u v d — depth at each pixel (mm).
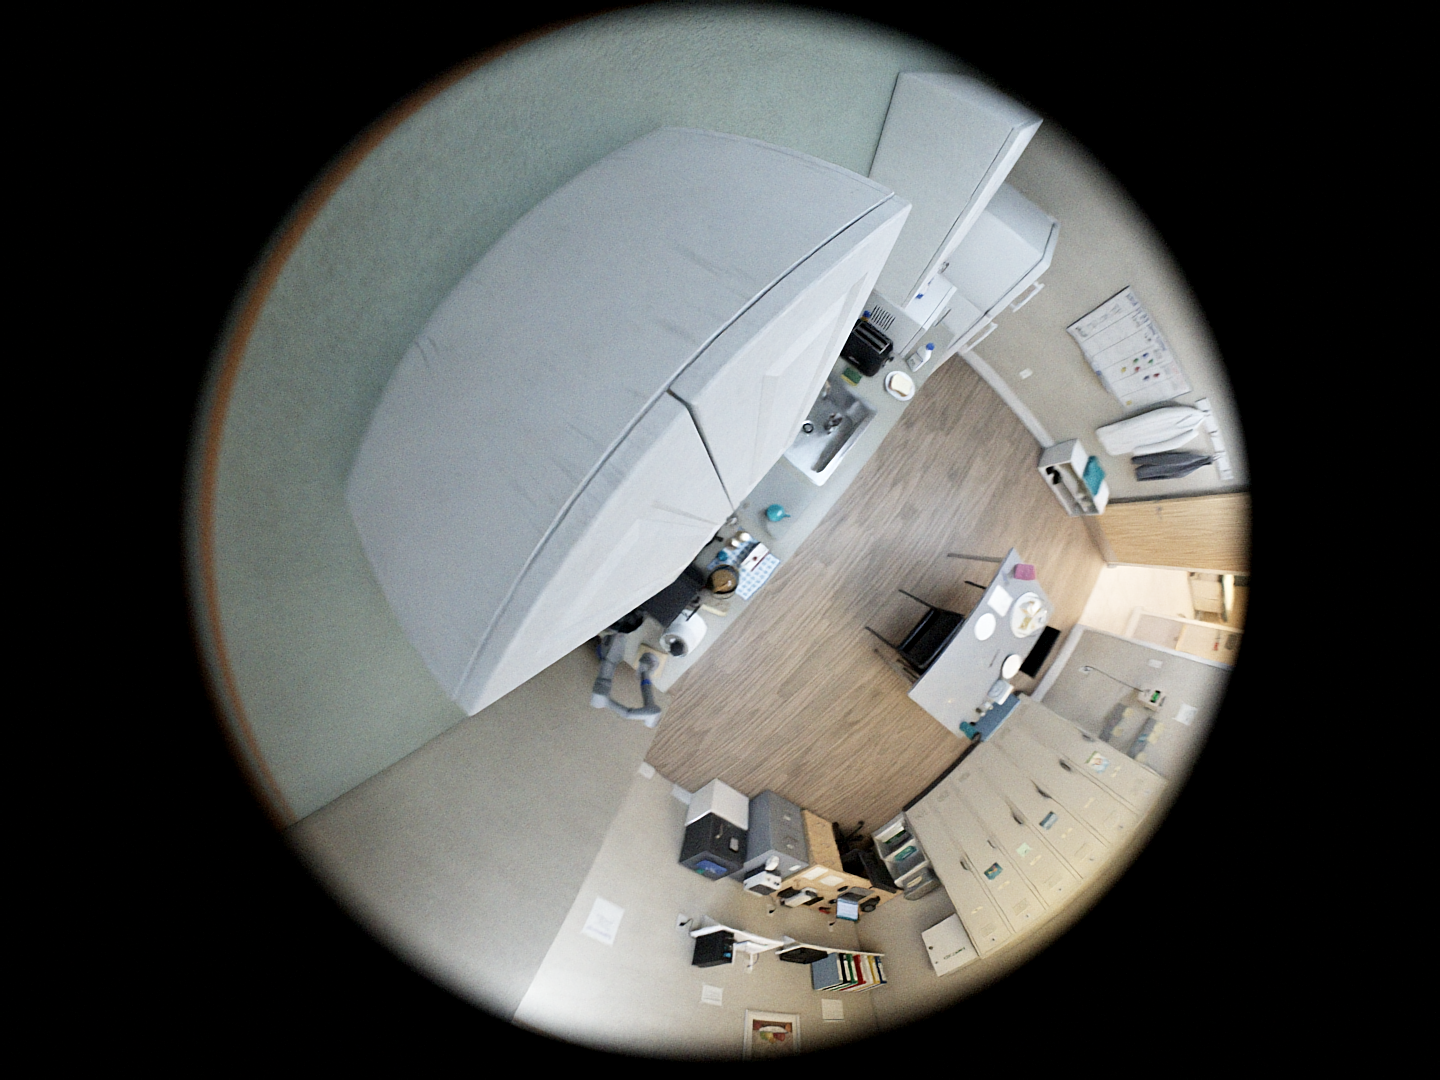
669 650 1394
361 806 325
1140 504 1123
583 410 158
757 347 160
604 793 1135
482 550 165
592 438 157
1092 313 779
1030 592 1362
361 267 92
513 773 909
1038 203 549
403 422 180
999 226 583
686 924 1016
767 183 149
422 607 173
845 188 143
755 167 151
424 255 132
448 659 169
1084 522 1899
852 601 2222
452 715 813
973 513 2109
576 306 161
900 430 2194
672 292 154
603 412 157
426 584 172
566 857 710
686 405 164
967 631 1429
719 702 2316
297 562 159
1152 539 1097
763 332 152
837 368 1373
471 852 491
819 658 2240
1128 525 1339
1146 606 1658
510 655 172
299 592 169
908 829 1924
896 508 2194
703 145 156
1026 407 1898
